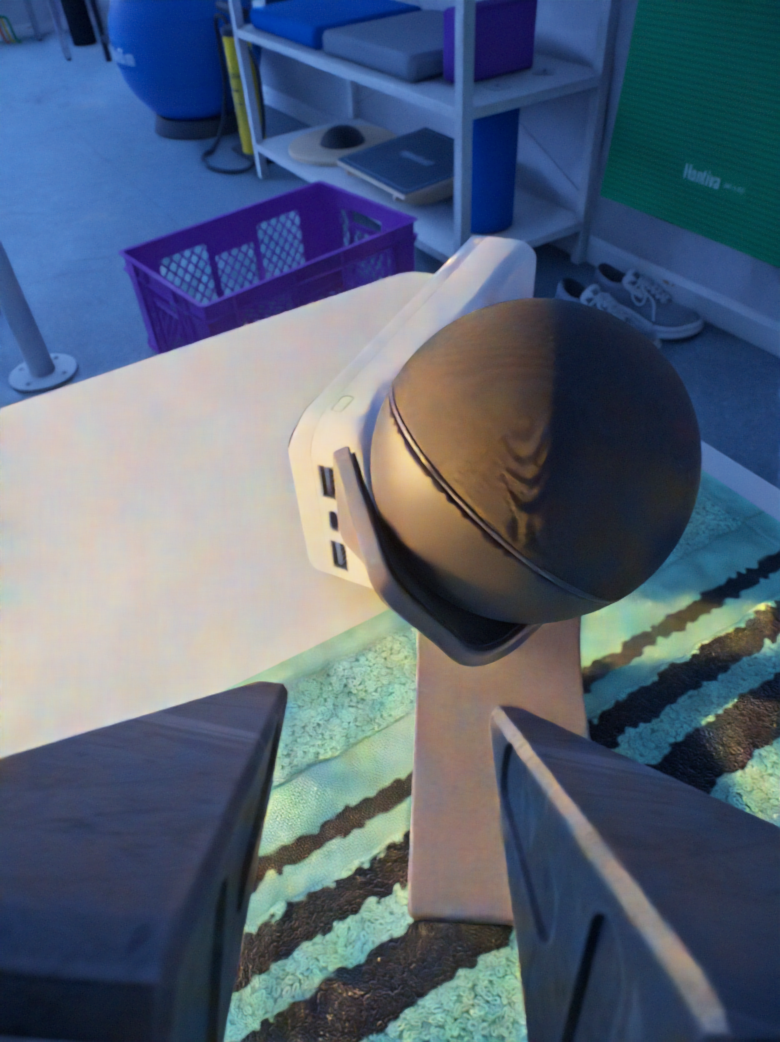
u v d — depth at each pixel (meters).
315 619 0.252
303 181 2.705
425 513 0.132
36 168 3.015
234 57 2.663
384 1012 0.165
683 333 1.739
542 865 0.070
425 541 0.135
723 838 0.060
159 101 3.024
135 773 0.060
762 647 0.227
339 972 0.171
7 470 0.324
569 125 1.963
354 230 1.964
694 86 1.478
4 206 2.725
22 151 3.193
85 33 4.656
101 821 0.050
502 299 0.279
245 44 2.465
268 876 0.188
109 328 2.002
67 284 2.216
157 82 2.938
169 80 2.922
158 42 2.829
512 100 1.675
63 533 0.292
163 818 0.052
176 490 0.306
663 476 0.126
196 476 0.312
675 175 1.584
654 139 1.597
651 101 1.571
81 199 2.724
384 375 0.230
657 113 1.569
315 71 2.985
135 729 0.071
